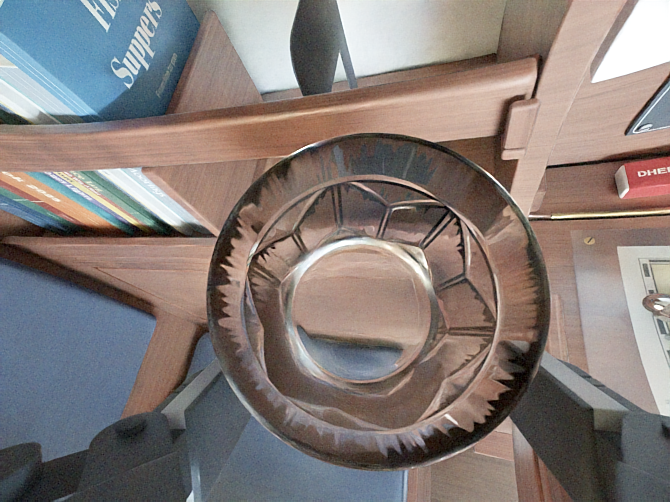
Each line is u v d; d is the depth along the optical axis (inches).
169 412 3.03
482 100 6.68
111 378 21.55
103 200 15.13
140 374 25.70
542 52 6.69
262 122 8.04
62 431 19.37
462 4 14.95
